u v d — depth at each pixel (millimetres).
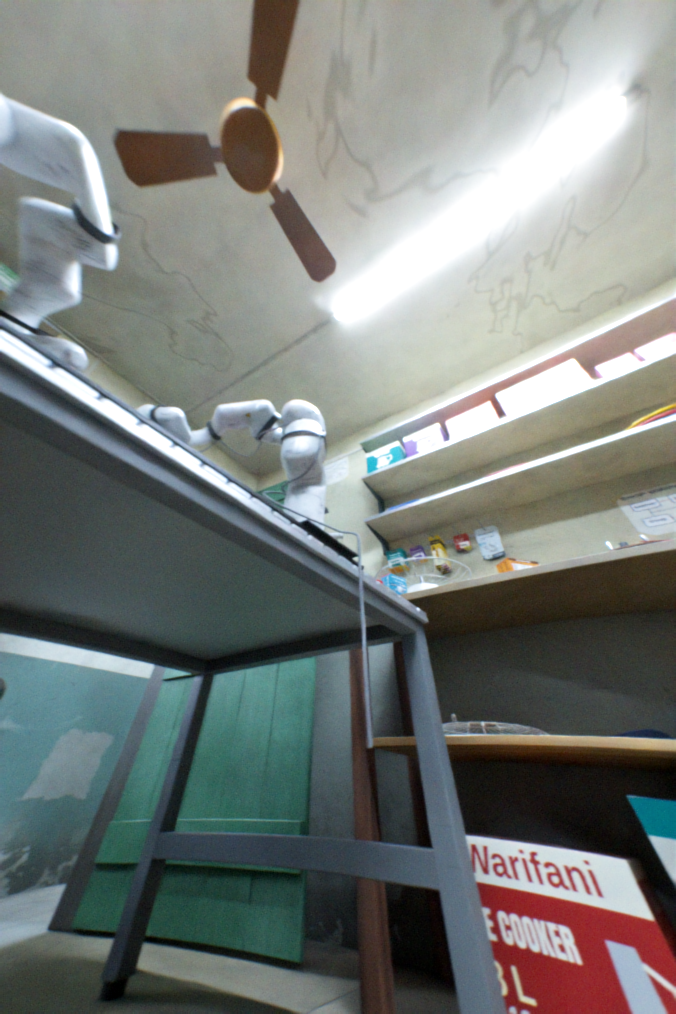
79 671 2648
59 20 1515
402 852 738
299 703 1390
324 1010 858
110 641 1122
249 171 1467
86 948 1234
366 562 1950
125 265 1992
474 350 2272
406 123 1614
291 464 915
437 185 1733
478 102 1584
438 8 1458
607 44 1520
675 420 1304
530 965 763
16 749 2303
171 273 2004
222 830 1264
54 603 948
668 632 1172
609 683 1169
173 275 2010
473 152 1669
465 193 1753
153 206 1816
